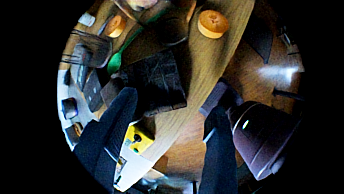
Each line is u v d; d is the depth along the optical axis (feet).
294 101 2.984
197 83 0.542
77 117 0.701
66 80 0.555
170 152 3.794
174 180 4.234
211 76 0.532
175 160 3.867
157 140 0.612
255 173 0.426
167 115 0.579
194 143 3.645
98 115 0.634
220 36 0.480
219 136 0.251
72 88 0.639
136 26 0.508
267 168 0.340
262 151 0.490
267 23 2.533
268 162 0.339
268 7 2.145
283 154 0.260
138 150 0.568
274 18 2.291
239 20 0.456
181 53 0.523
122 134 0.218
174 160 3.871
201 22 0.416
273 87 3.077
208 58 0.518
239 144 0.937
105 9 0.472
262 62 2.979
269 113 0.728
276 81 3.016
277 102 3.152
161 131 0.599
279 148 0.317
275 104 3.178
